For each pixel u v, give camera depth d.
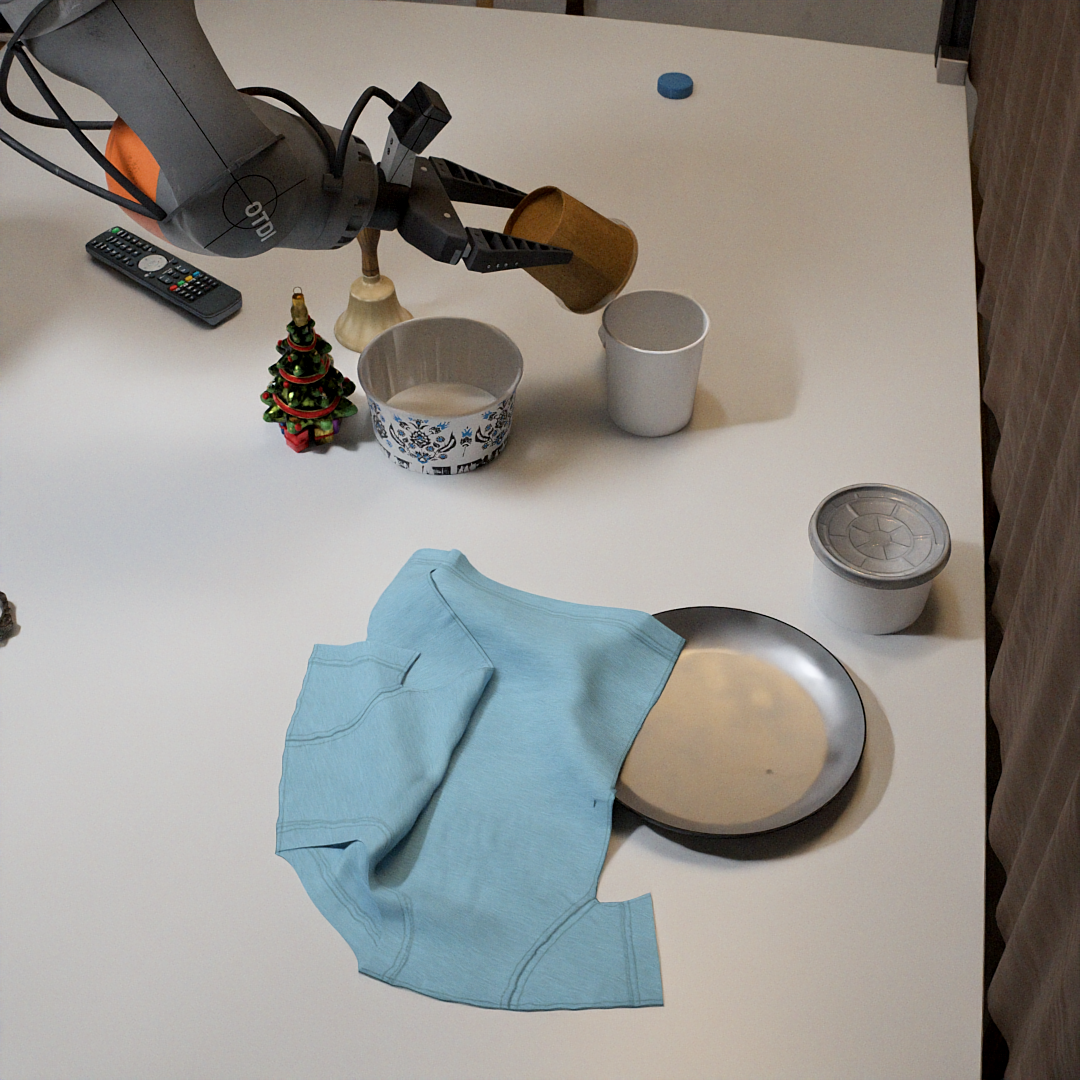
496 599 1.376
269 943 1.182
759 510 1.505
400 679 1.348
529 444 1.564
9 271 1.760
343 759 1.298
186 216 1.229
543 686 1.334
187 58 1.182
